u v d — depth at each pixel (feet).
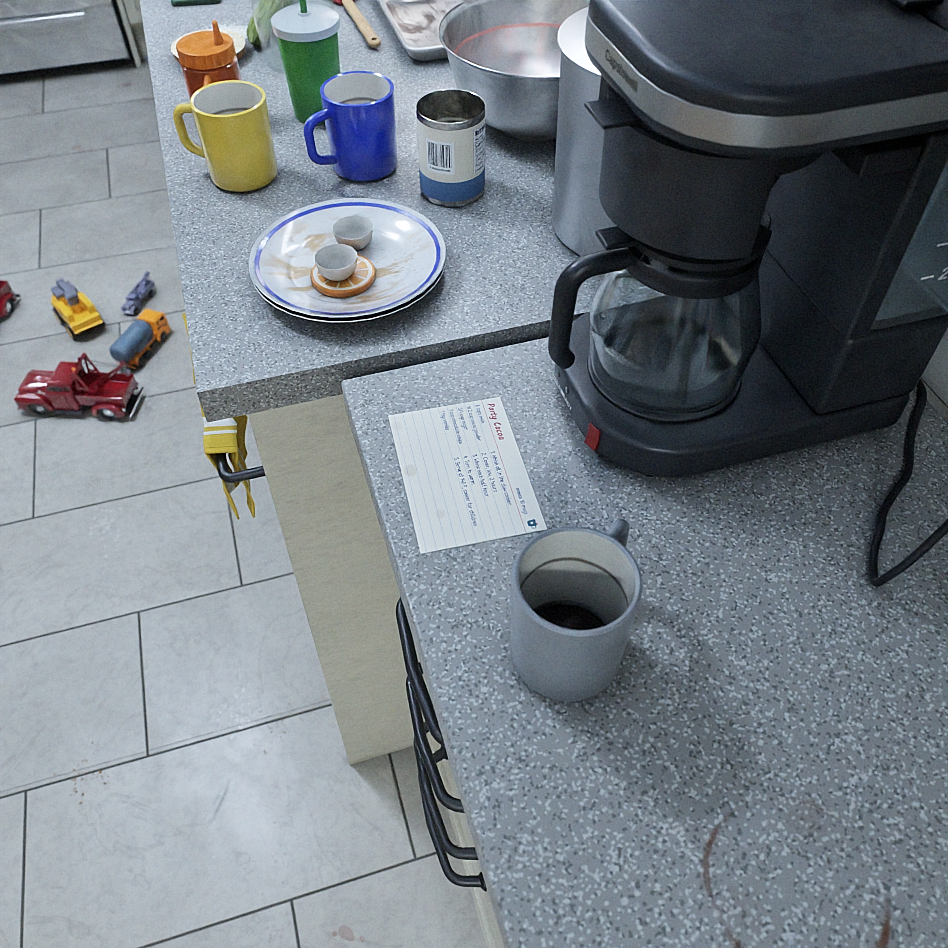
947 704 1.930
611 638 1.727
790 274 2.246
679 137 1.642
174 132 3.551
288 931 4.339
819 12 1.723
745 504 2.296
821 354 2.218
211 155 3.154
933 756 1.854
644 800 1.795
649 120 1.678
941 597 2.109
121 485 6.206
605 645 1.740
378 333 2.743
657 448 2.247
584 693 1.899
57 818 4.702
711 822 1.766
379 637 3.940
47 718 5.070
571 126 2.696
